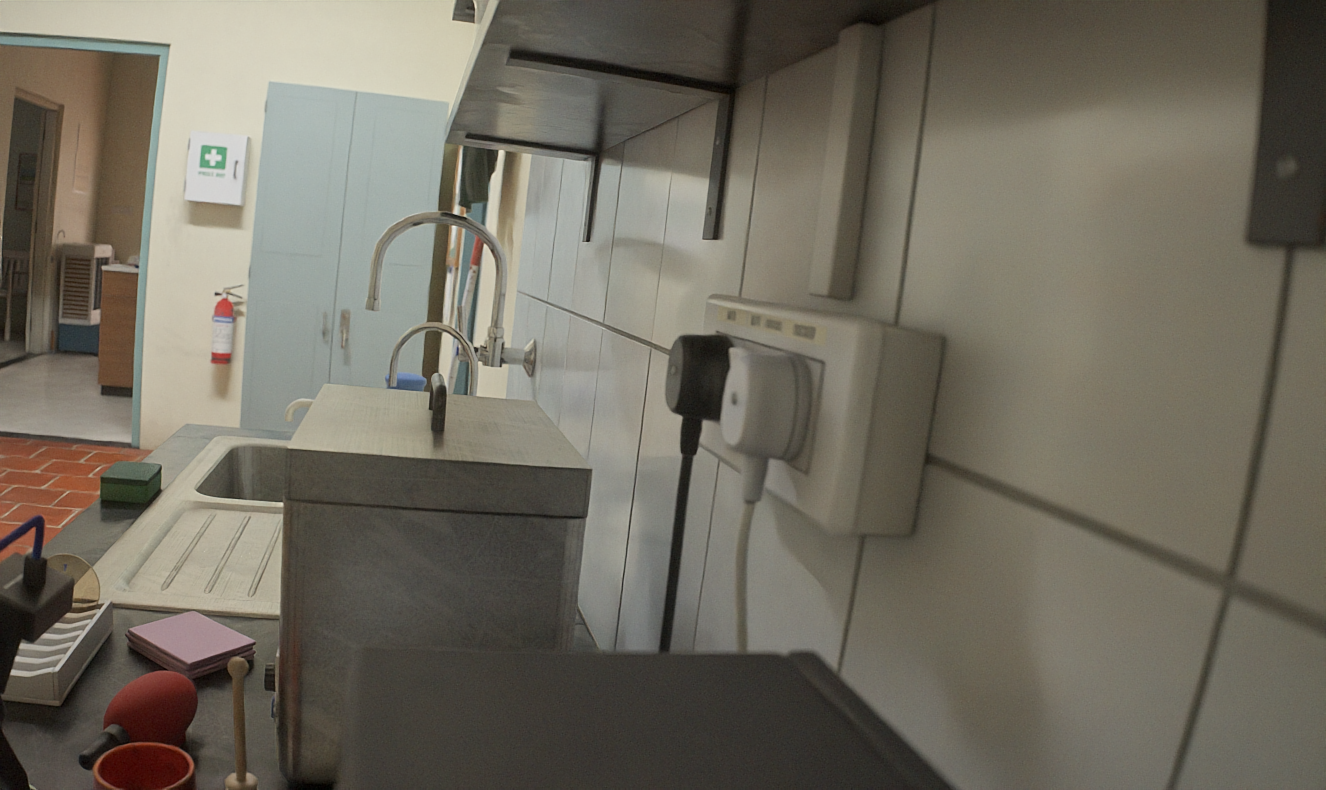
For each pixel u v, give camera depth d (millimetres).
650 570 742
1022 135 323
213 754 598
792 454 395
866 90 430
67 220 7598
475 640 578
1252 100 221
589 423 1011
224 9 4480
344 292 4433
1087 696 268
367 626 559
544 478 574
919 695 360
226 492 1456
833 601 439
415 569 561
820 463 378
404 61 4765
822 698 267
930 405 368
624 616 807
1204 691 226
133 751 457
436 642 572
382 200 4406
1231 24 227
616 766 215
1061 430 294
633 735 232
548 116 845
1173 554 244
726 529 585
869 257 432
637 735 232
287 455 533
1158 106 256
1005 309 328
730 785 212
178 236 4614
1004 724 306
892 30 421
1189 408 240
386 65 4745
